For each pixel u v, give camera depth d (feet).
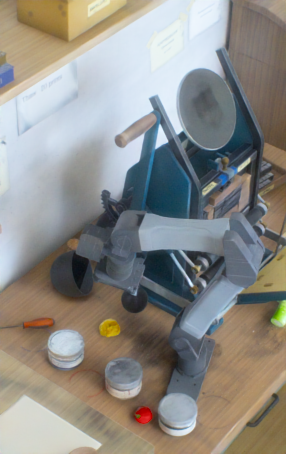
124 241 7.360
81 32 6.935
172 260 8.367
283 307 8.514
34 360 8.180
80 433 7.246
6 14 7.104
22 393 7.497
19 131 8.127
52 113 8.380
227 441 7.745
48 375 8.070
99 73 8.711
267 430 10.094
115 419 7.770
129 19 7.154
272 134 10.397
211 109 8.007
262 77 10.119
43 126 8.380
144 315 8.578
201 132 7.911
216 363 8.211
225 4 9.937
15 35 6.905
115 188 9.685
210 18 9.785
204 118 7.947
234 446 9.941
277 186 9.872
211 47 10.058
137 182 7.749
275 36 9.786
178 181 7.884
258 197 8.810
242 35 10.015
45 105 8.267
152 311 8.615
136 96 9.326
